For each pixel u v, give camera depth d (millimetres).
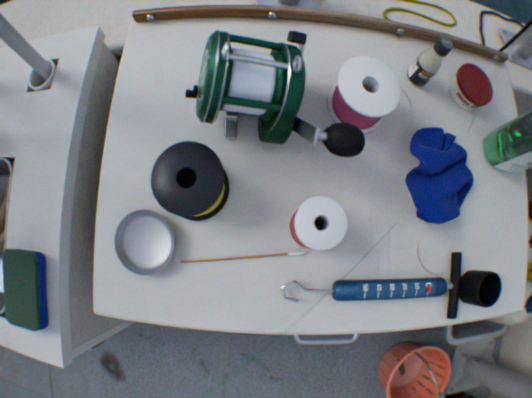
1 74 445
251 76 338
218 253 413
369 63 375
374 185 424
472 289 361
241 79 337
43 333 386
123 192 424
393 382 1166
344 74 372
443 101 441
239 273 410
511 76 527
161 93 443
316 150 430
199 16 455
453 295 384
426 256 410
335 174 426
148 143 433
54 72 440
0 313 388
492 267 406
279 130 379
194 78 446
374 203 421
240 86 340
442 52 351
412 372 1170
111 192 424
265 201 422
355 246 413
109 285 407
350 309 402
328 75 446
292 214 416
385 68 374
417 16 541
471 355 1166
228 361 1193
